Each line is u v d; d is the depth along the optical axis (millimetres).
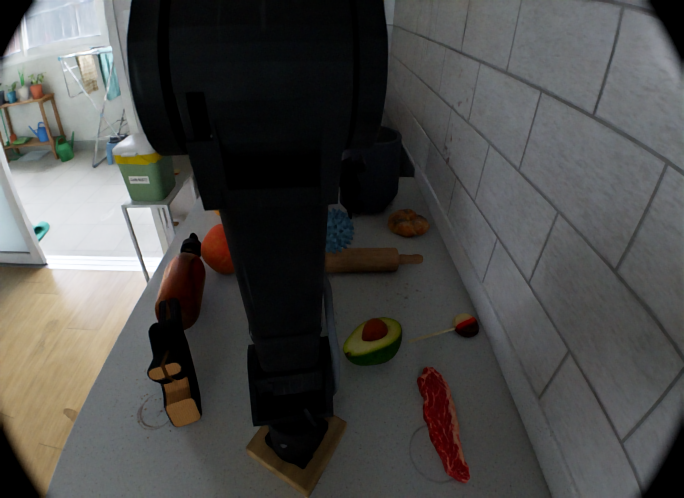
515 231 449
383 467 364
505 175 476
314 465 349
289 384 303
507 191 470
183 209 1711
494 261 507
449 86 695
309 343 252
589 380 303
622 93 262
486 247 534
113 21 1220
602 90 287
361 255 602
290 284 192
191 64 97
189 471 348
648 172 240
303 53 102
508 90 461
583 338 315
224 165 123
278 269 180
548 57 366
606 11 268
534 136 403
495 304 502
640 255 250
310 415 318
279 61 101
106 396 407
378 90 112
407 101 1064
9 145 3087
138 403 405
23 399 1219
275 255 171
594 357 298
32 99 2883
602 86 286
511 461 369
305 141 121
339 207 813
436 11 764
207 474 347
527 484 347
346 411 416
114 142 2993
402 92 1134
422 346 500
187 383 377
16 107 3056
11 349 1404
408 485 350
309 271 186
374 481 352
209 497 329
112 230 2227
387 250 612
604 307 289
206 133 140
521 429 400
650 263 239
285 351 256
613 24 262
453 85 672
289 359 269
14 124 3152
